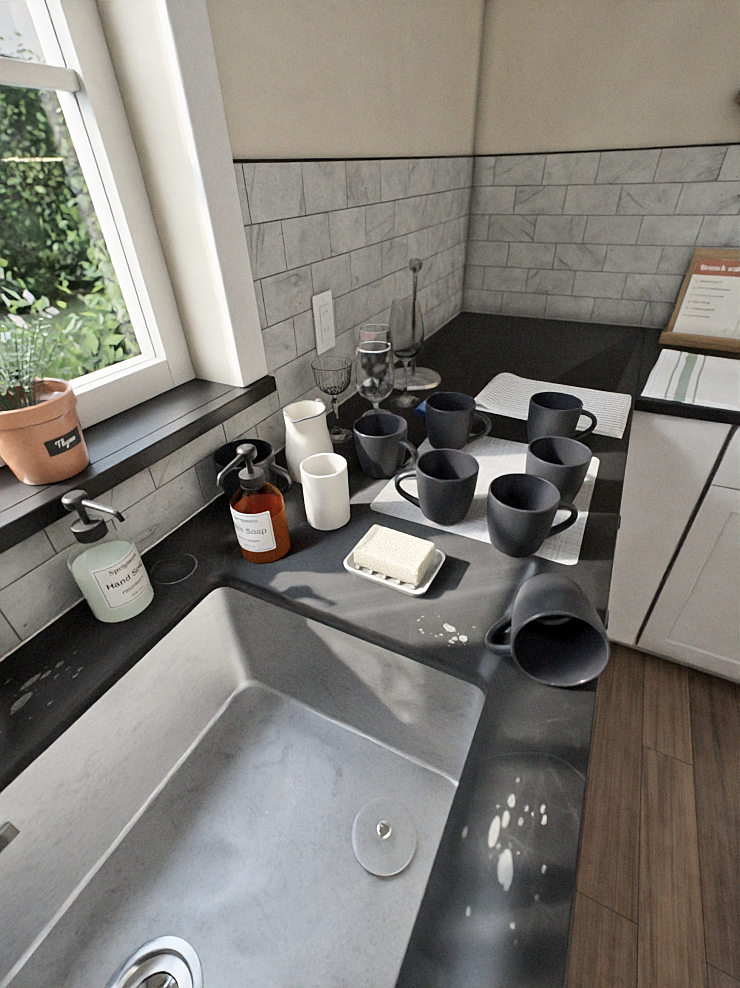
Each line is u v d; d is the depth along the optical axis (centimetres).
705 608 135.4
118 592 57.3
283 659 73.1
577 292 160.7
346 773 68.7
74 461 57.7
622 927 105.8
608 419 101.5
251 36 67.8
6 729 49.1
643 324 157.2
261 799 66.4
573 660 52.5
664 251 145.2
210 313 75.7
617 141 137.7
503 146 149.8
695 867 114.2
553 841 40.0
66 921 56.6
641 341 145.5
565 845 39.7
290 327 89.3
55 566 59.1
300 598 62.5
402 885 58.2
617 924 106.2
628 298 155.3
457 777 67.2
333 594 63.0
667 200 138.9
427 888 37.6
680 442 114.7
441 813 64.3
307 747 71.8
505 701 50.1
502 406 108.1
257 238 76.4
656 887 111.2
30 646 57.4
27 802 50.1
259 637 72.9
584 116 138.1
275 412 91.5
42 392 59.1
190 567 67.9
